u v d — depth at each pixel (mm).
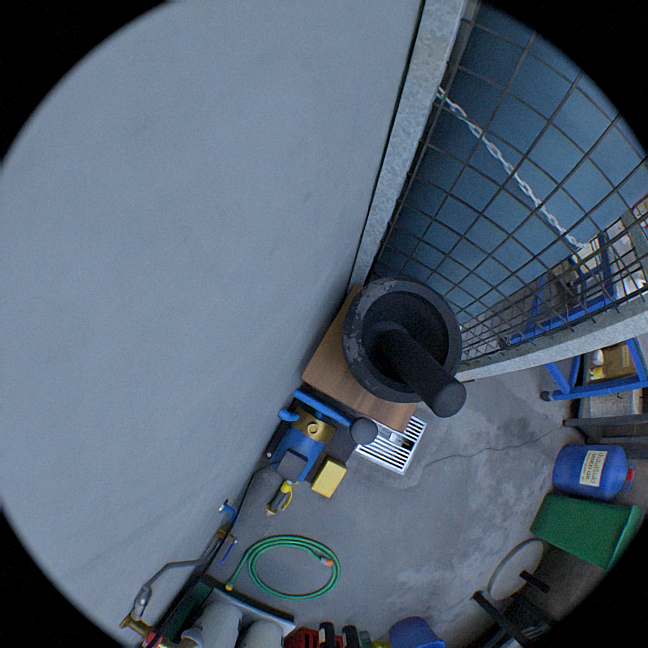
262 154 73
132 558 89
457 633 412
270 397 363
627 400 433
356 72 74
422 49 78
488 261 316
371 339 398
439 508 708
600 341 192
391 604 547
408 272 508
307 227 158
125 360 62
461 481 742
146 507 103
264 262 129
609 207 105
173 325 82
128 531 83
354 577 607
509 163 162
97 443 55
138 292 57
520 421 818
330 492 634
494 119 144
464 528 673
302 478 614
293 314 248
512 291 381
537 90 72
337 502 716
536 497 693
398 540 667
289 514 692
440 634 428
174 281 71
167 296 71
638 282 251
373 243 364
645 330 104
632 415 350
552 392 772
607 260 361
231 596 495
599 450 496
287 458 568
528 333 711
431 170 302
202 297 92
